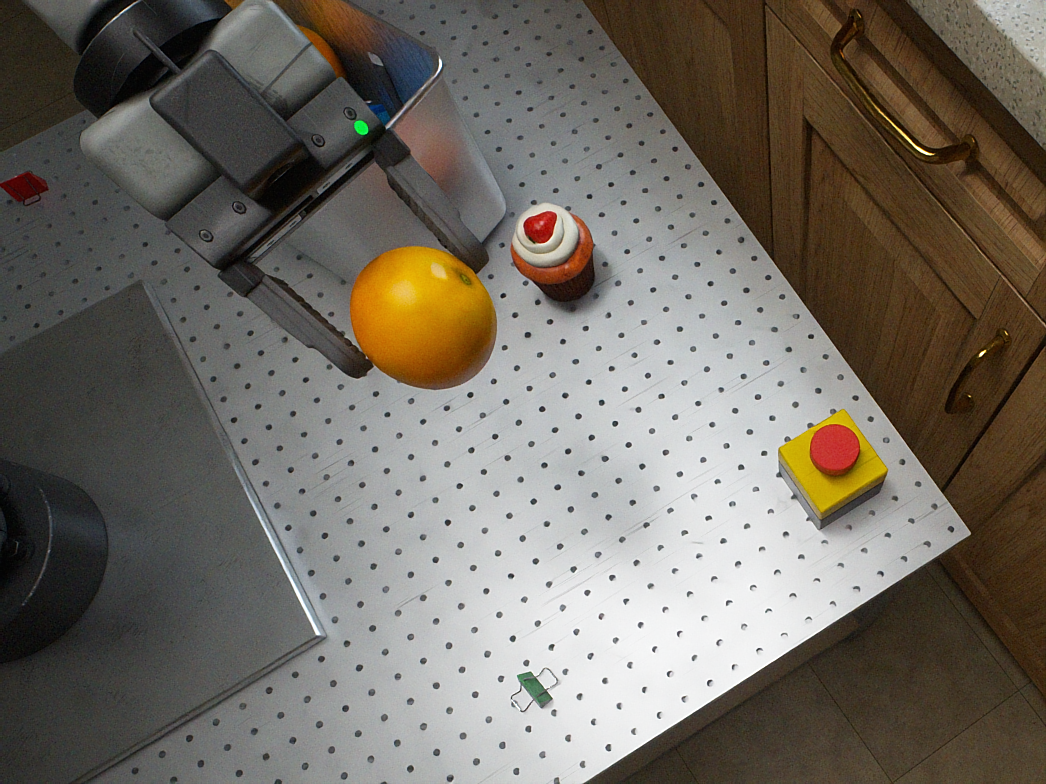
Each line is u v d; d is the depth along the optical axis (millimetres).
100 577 566
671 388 604
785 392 601
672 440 594
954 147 522
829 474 512
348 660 562
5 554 517
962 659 1245
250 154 245
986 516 910
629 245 635
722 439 594
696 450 592
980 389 728
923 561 567
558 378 609
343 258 532
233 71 236
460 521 584
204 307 633
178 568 569
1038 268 544
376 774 543
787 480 569
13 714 547
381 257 298
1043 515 774
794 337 612
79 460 591
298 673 568
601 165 653
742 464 588
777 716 1232
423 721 551
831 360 606
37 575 523
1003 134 494
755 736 1226
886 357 883
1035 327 589
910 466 584
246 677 549
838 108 648
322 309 629
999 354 659
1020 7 417
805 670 1248
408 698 555
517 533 581
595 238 637
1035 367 622
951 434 850
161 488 584
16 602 519
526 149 659
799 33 631
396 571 576
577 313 622
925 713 1227
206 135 238
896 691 1236
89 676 552
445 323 302
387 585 574
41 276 645
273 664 553
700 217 639
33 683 552
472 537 581
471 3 696
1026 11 416
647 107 665
